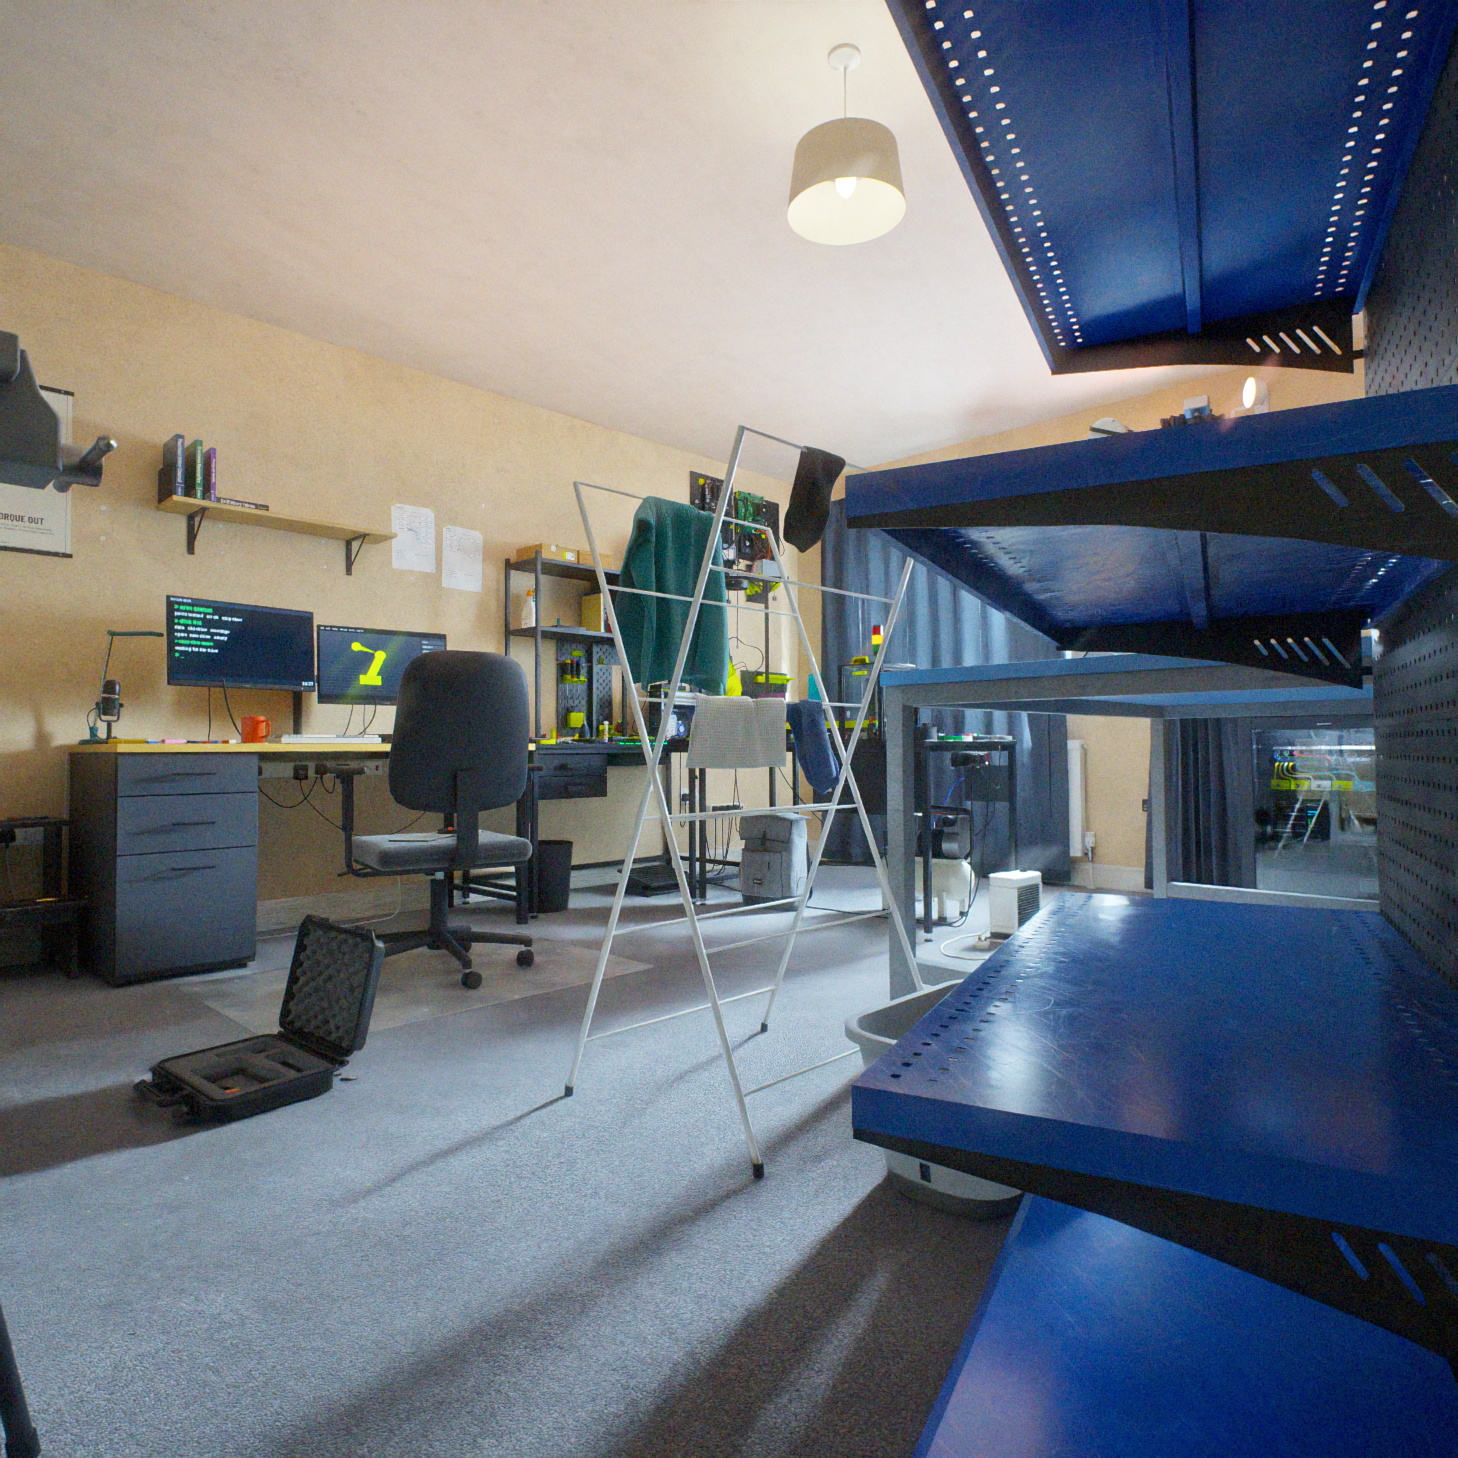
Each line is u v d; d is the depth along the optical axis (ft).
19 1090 6.554
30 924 9.479
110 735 10.337
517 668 9.578
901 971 7.201
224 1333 3.800
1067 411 16.110
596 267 11.204
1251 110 2.914
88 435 11.121
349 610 13.323
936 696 7.030
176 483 11.229
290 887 12.639
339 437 13.288
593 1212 4.776
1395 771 3.562
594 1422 3.285
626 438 17.097
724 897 14.885
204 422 12.032
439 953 10.901
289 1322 3.871
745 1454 3.131
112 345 11.323
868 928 12.253
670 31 7.528
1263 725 12.053
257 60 7.816
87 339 11.140
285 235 10.469
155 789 9.567
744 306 12.215
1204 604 3.571
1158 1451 2.521
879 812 11.929
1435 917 2.951
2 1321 3.081
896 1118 1.942
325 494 13.123
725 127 8.695
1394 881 3.636
